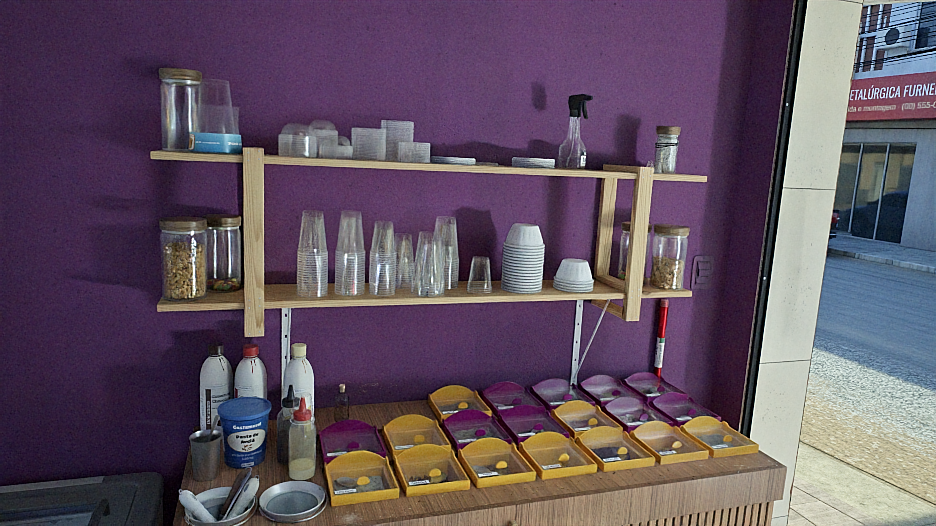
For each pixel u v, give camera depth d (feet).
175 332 5.462
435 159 5.422
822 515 10.769
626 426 5.828
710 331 7.294
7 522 4.858
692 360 7.284
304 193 5.602
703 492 5.175
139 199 5.197
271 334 5.723
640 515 5.008
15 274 5.010
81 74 4.919
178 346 5.489
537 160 5.675
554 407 6.102
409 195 5.904
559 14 6.062
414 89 5.750
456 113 5.911
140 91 5.066
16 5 4.714
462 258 6.178
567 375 6.787
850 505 11.140
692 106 6.702
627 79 6.408
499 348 6.474
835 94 6.657
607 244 6.582
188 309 4.844
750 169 6.867
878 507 11.153
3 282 4.994
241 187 5.428
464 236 6.145
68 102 4.924
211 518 4.318
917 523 10.706
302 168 5.560
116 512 4.817
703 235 7.032
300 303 5.104
